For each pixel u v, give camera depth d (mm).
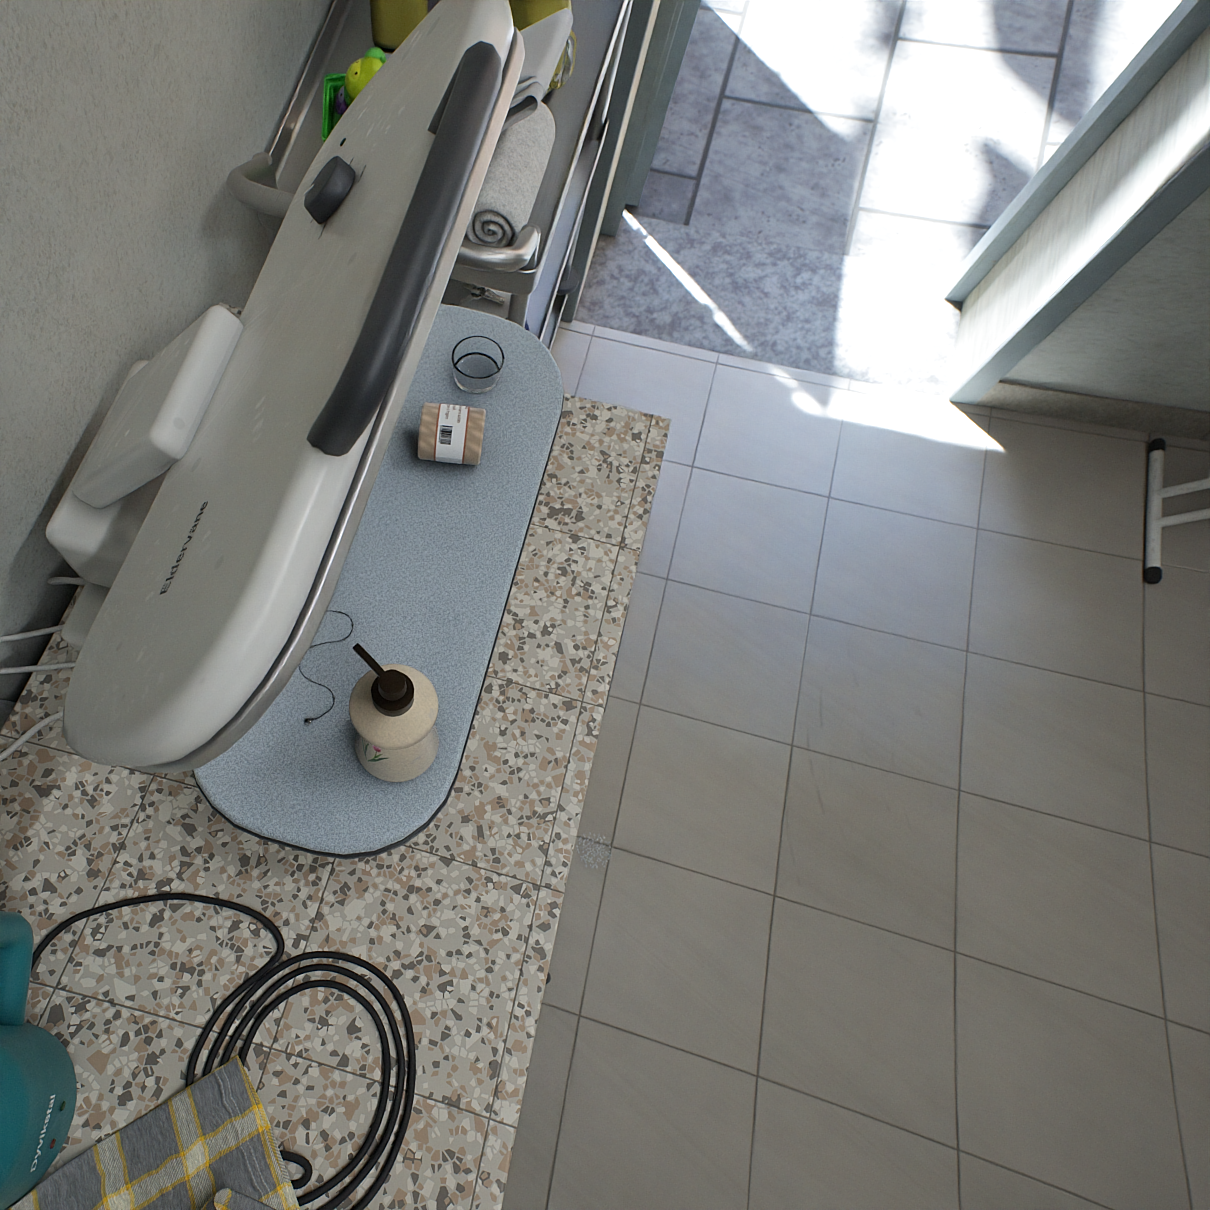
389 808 693
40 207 752
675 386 2120
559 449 967
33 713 828
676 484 2014
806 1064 1561
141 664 467
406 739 588
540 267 1039
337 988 740
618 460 964
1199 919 1689
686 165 2388
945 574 1944
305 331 533
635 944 1621
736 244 2291
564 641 877
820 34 2567
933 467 2049
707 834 1704
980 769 1777
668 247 2283
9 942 674
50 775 807
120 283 890
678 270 2255
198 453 589
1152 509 1995
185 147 955
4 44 683
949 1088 1561
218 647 404
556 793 817
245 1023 728
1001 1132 1542
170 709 412
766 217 2329
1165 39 1713
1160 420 2054
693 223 2317
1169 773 1791
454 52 553
